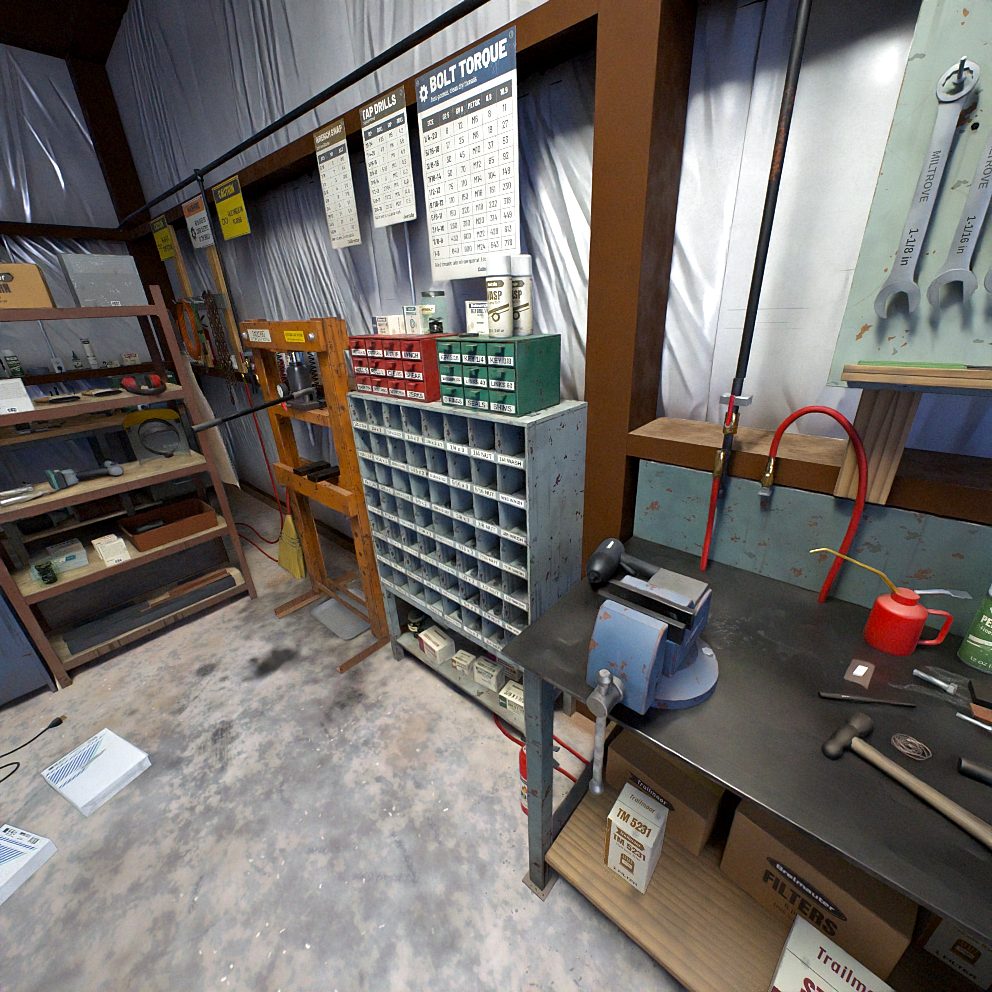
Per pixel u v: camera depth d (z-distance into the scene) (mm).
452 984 1130
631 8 953
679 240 1219
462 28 1432
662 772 1271
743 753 718
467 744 1743
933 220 736
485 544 1480
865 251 800
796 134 1000
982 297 728
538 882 1288
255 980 1152
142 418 2347
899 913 895
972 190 681
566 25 1046
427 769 1656
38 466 3668
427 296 1392
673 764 1291
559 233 1426
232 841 1458
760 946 1043
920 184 713
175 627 2476
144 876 1377
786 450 1094
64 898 1334
